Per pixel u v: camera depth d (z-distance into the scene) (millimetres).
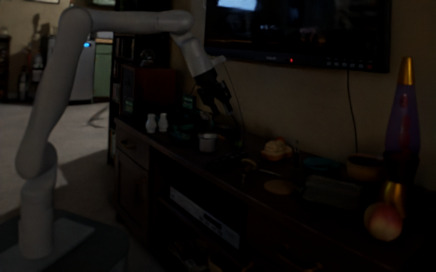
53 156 888
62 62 838
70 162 2282
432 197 834
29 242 818
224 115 1746
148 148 1307
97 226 1037
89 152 2531
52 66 833
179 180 1376
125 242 965
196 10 2031
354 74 1195
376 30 1012
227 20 1587
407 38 1055
